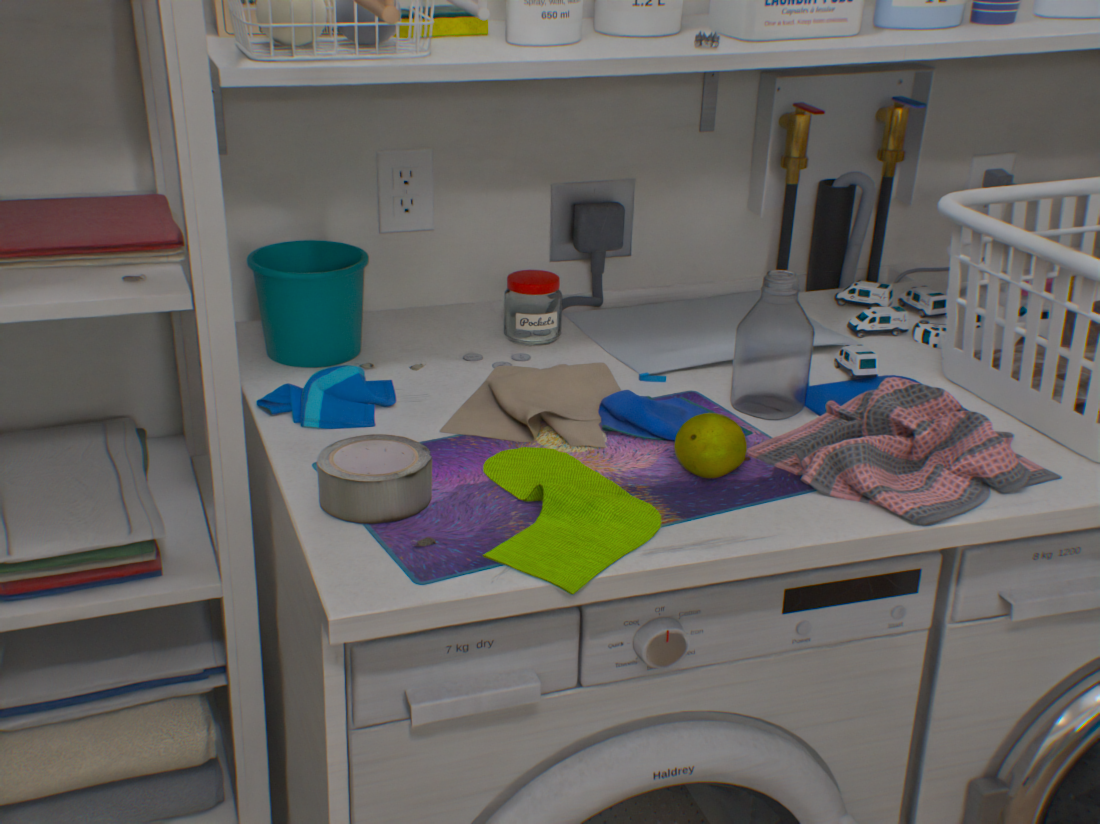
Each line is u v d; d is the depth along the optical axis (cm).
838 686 144.2
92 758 152.6
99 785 157.4
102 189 163.0
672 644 131.1
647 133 181.8
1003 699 152.9
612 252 187.4
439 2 165.9
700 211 189.4
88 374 172.1
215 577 146.5
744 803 171.7
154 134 158.6
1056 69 197.8
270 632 159.5
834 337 170.8
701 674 137.4
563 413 148.6
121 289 131.2
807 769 142.5
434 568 119.3
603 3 158.7
